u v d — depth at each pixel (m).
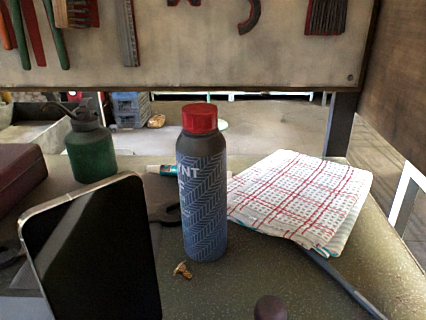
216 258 0.343
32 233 0.169
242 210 0.407
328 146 0.579
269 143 2.734
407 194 0.855
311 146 2.670
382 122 0.449
